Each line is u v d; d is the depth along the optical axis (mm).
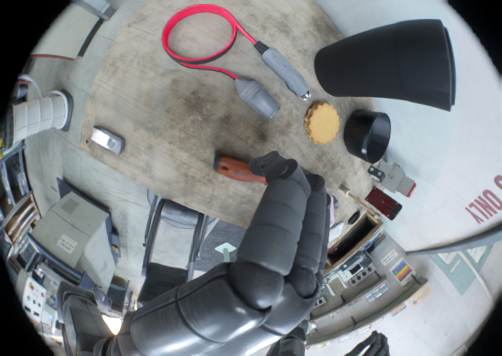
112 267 832
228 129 138
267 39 87
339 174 232
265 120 144
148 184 138
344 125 175
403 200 333
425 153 131
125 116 87
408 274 577
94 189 603
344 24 68
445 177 100
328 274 867
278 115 144
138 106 88
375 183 312
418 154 152
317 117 146
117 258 1075
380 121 153
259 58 100
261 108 115
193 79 96
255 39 85
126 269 1249
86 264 334
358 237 1143
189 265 564
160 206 576
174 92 97
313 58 108
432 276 353
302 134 166
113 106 73
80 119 310
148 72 73
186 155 138
